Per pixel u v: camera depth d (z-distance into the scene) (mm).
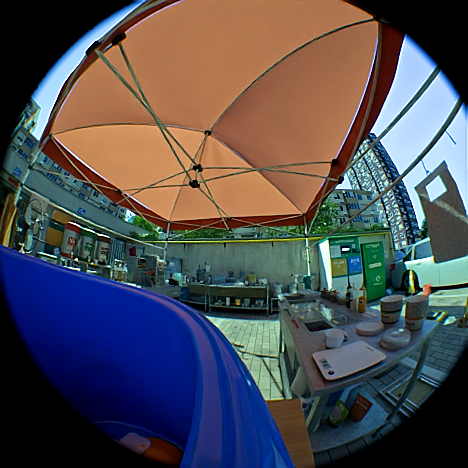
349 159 900
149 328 88
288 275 3921
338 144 1010
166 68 444
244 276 3930
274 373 959
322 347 370
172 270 4131
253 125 1210
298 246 4139
